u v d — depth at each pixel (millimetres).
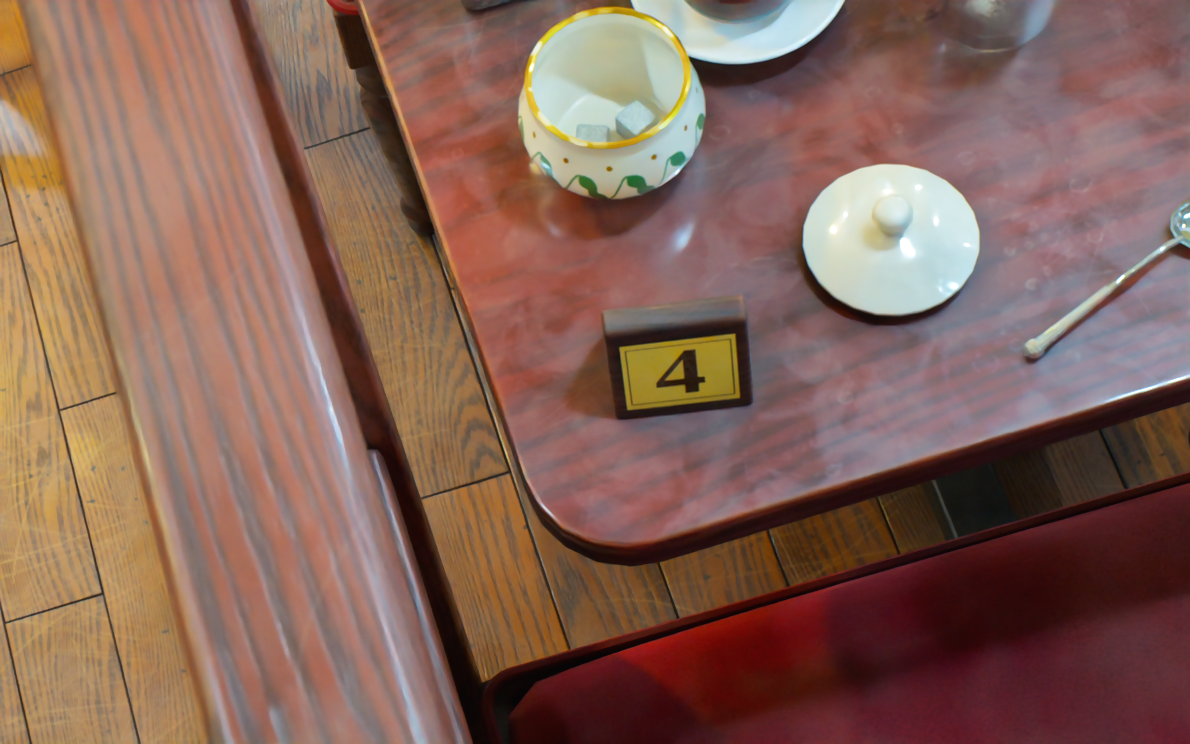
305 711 647
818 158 1171
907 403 1112
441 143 1224
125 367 703
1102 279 1113
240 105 729
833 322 1136
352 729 642
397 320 1891
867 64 1185
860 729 1272
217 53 737
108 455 1904
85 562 1872
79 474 1904
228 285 704
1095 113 1146
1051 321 1111
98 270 718
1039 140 1148
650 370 1114
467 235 1200
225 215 713
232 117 727
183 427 689
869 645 1289
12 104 2058
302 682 650
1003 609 1278
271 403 685
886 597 1305
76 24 753
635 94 1200
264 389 688
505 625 1772
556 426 1148
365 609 654
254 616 661
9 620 1868
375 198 1939
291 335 693
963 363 1113
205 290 705
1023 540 1307
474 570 1795
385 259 1915
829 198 1149
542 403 1155
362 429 1185
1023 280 1122
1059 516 1347
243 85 734
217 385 692
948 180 1151
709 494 1117
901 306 1120
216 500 678
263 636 658
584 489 1132
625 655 1335
